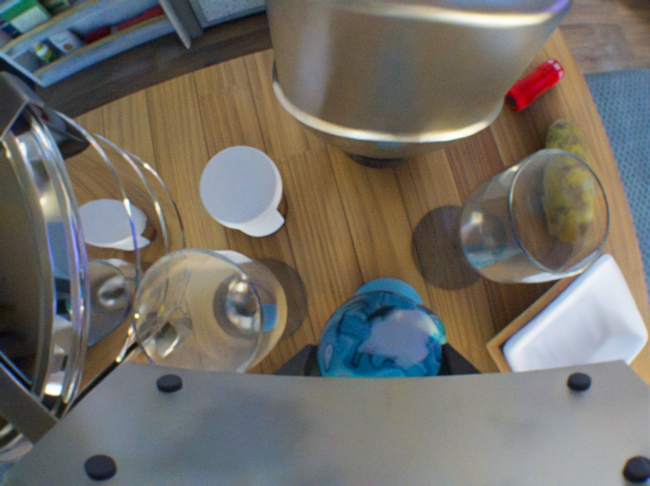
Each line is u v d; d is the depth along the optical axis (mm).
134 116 346
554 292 285
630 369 81
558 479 54
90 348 114
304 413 83
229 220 248
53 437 68
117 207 147
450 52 146
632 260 320
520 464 60
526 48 144
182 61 1241
